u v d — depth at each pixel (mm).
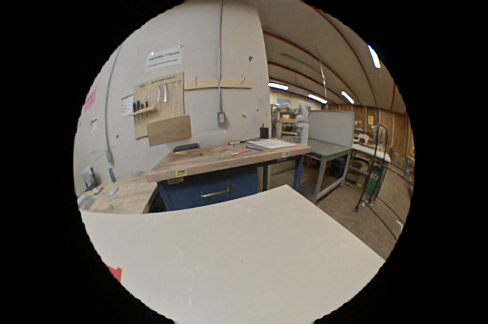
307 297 59
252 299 77
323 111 1774
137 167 724
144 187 518
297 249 156
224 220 248
